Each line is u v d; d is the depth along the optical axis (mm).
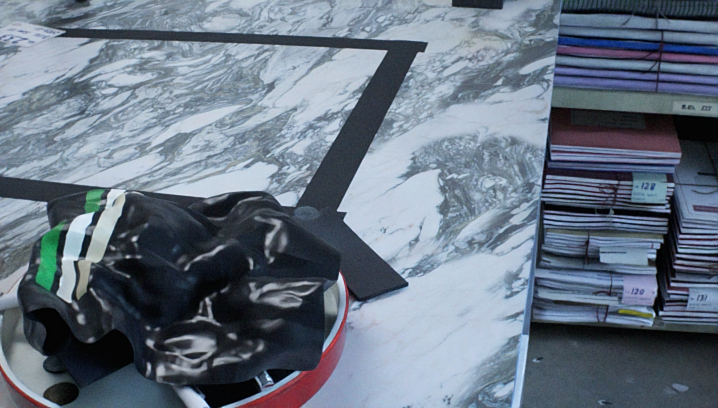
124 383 575
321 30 1165
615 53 1546
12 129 935
